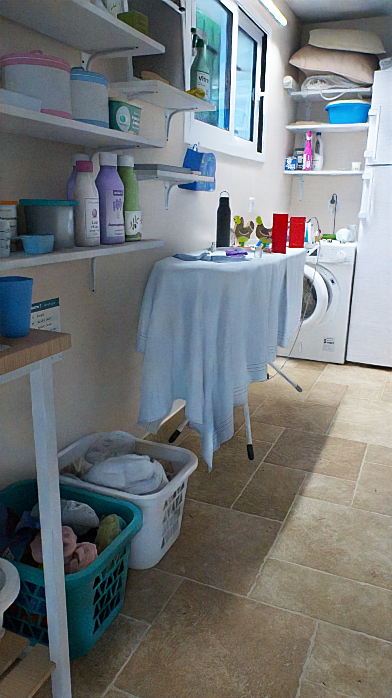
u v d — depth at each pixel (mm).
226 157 2905
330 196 4182
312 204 4251
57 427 1802
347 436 2648
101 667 1312
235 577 1637
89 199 1493
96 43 1583
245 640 1402
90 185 1497
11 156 1453
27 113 1158
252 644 1390
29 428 1668
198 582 1613
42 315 1654
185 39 2196
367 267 3594
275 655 1358
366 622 1472
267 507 2016
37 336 933
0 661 1128
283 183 4041
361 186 4076
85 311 1867
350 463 2373
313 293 3544
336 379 3503
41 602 1269
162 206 2295
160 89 1827
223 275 1911
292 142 4131
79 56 1663
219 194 2879
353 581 1631
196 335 1910
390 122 3326
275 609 1512
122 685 1265
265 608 1514
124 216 1708
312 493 2120
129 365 2205
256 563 1702
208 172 2458
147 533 1599
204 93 2060
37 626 1307
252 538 1828
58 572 1071
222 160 2857
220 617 1478
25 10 1316
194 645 1383
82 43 1586
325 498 2086
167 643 1387
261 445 2528
